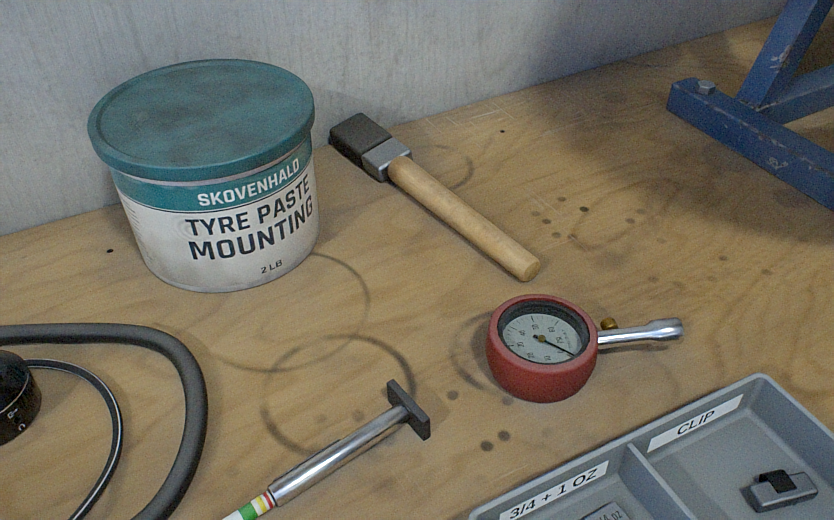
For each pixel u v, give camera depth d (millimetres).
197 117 414
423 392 381
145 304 433
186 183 384
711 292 440
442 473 345
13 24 418
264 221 416
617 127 589
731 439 356
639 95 629
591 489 334
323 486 340
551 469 346
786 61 542
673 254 467
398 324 419
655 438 332
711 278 450
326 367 395
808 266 458
